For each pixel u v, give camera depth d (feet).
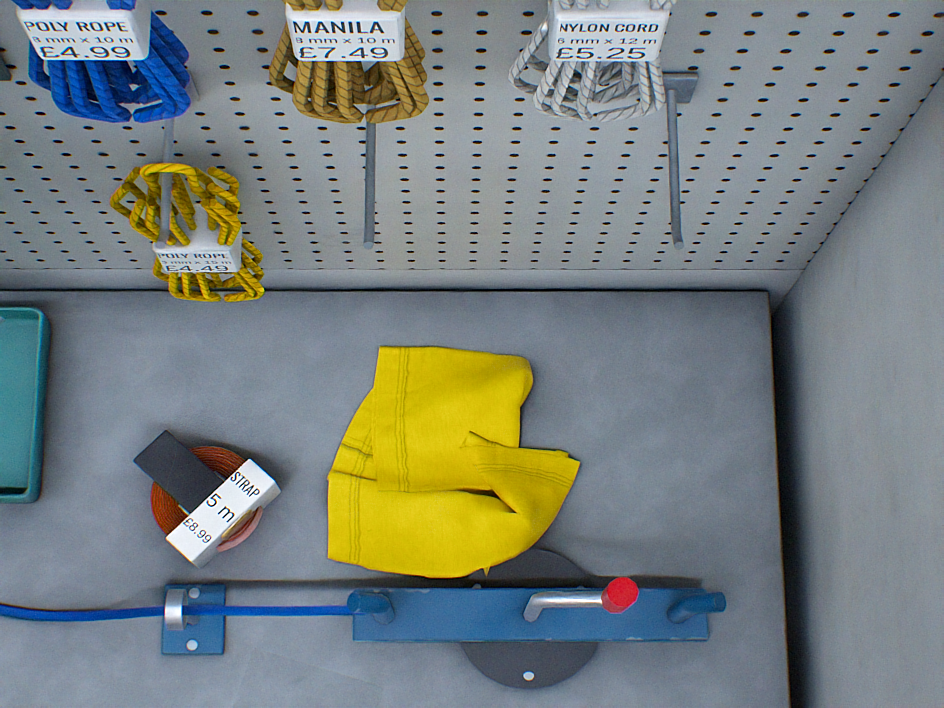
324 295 4.810
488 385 4.661
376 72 2.914
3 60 3.275
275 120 3.583
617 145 3.733
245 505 4.477
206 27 3.131
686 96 3.419
